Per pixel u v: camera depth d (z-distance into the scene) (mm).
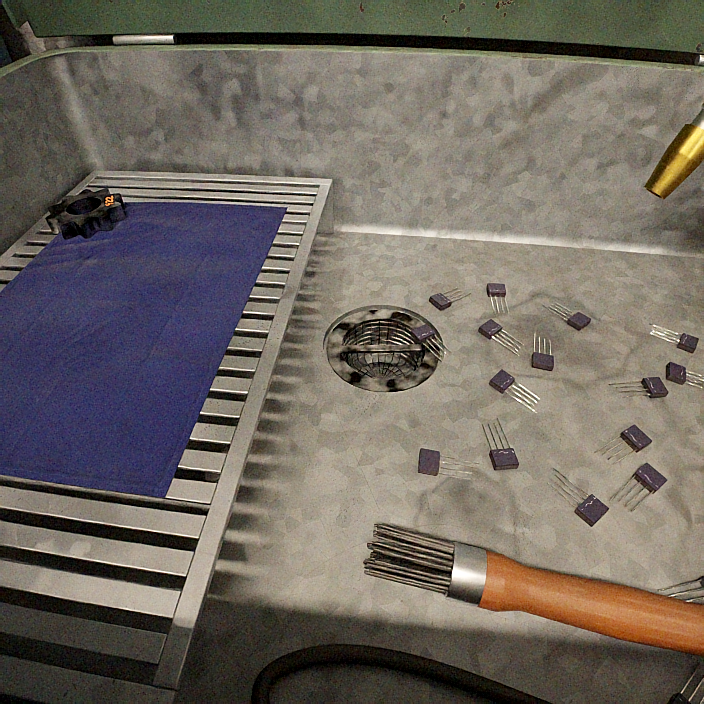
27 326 358
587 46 516
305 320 467
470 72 442
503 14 415
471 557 273
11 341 346
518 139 482
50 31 471
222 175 535
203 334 350
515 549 308
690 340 434
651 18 399
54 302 378
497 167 507
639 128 456
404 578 272
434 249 552
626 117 451
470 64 436
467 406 391
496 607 264
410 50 438
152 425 293
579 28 415
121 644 208
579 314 461
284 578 296
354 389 405
